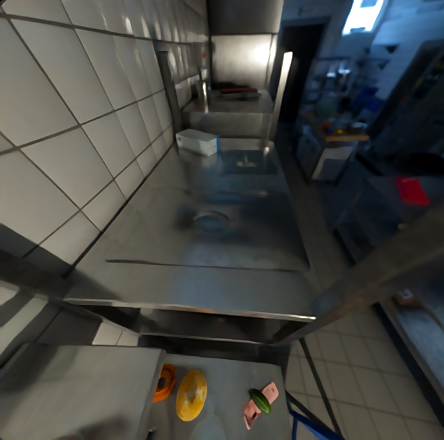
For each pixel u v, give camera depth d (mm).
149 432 571
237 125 1046
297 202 2821
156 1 775
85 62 440
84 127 432
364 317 1607
